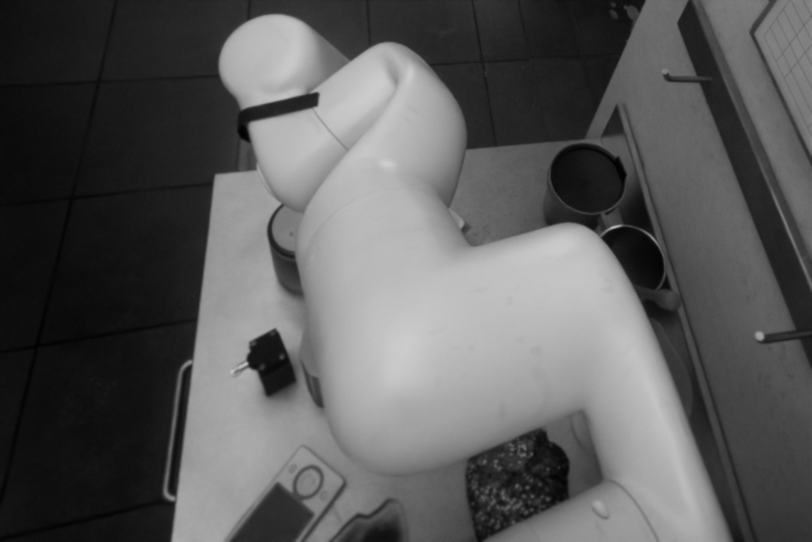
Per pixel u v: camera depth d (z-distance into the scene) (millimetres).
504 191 1022
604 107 1134
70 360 1518
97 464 1425
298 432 795
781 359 683
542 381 308
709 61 761
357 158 418
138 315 1592
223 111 1925
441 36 2241
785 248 641
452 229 373
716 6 771
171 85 1940
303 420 802
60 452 1425
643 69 973
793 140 646
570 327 315
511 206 1010
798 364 657
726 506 772
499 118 2099
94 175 1754
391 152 427
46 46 1934
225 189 939
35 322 1546
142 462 1441
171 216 1732
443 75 2150
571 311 317
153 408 1497
